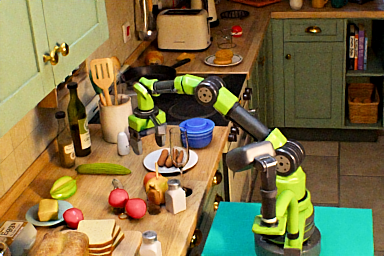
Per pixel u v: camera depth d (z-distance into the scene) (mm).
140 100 1780
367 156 4135
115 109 2365
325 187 3821
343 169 4003
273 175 1241
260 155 1257
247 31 3650
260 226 1285
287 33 4065
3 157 2013
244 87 2994
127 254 1739
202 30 3319
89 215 1971
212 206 2369
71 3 1742
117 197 1946
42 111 2277
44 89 1575
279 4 4164
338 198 3704
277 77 4201
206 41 3360
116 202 1948
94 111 2694
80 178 2192
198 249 2139
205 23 3332
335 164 4069
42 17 1553
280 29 4064
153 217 1936
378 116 4349
